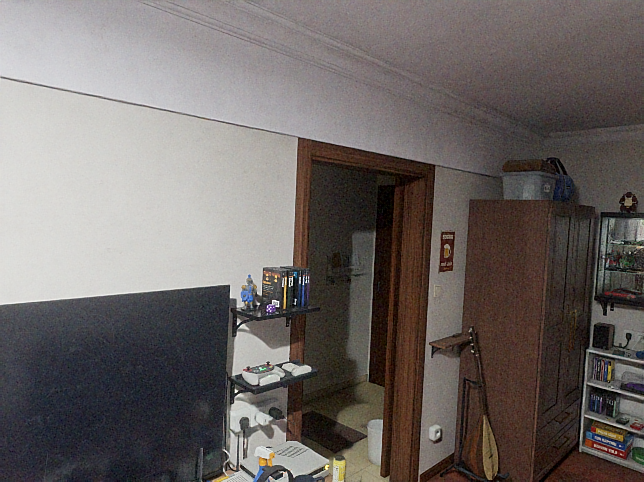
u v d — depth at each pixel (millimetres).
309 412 4141
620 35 1917
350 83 2318
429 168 2895
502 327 3106
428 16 1815
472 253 3261
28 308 1310
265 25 1867
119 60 1521
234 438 1986
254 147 1953
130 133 1583
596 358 3677
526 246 2985
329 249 4474
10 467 1321
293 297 2009
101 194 1529
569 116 3367
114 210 1563
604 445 3541
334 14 1833
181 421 1700
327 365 4570
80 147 1474
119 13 1511
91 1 1449
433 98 2804
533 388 2960
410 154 2729
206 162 1797
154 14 1593
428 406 3116
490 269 3164
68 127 1445
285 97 2028
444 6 1725
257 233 1996
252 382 1807
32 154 1382
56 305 1361
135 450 1585
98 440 1491
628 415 3639
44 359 1354
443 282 3142
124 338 1516
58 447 1407
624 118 3357
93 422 1474
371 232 4915
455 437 3370
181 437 1707
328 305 4520
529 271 2972
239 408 1994
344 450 3514
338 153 2300
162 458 1661
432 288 3046
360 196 4746
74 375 1418
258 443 2083
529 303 2974
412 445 3002
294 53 2025
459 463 3094
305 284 2009
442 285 3135
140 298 1540
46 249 1426
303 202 2156
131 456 1577
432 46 2126
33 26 1344
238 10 1754
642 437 3590
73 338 1404
